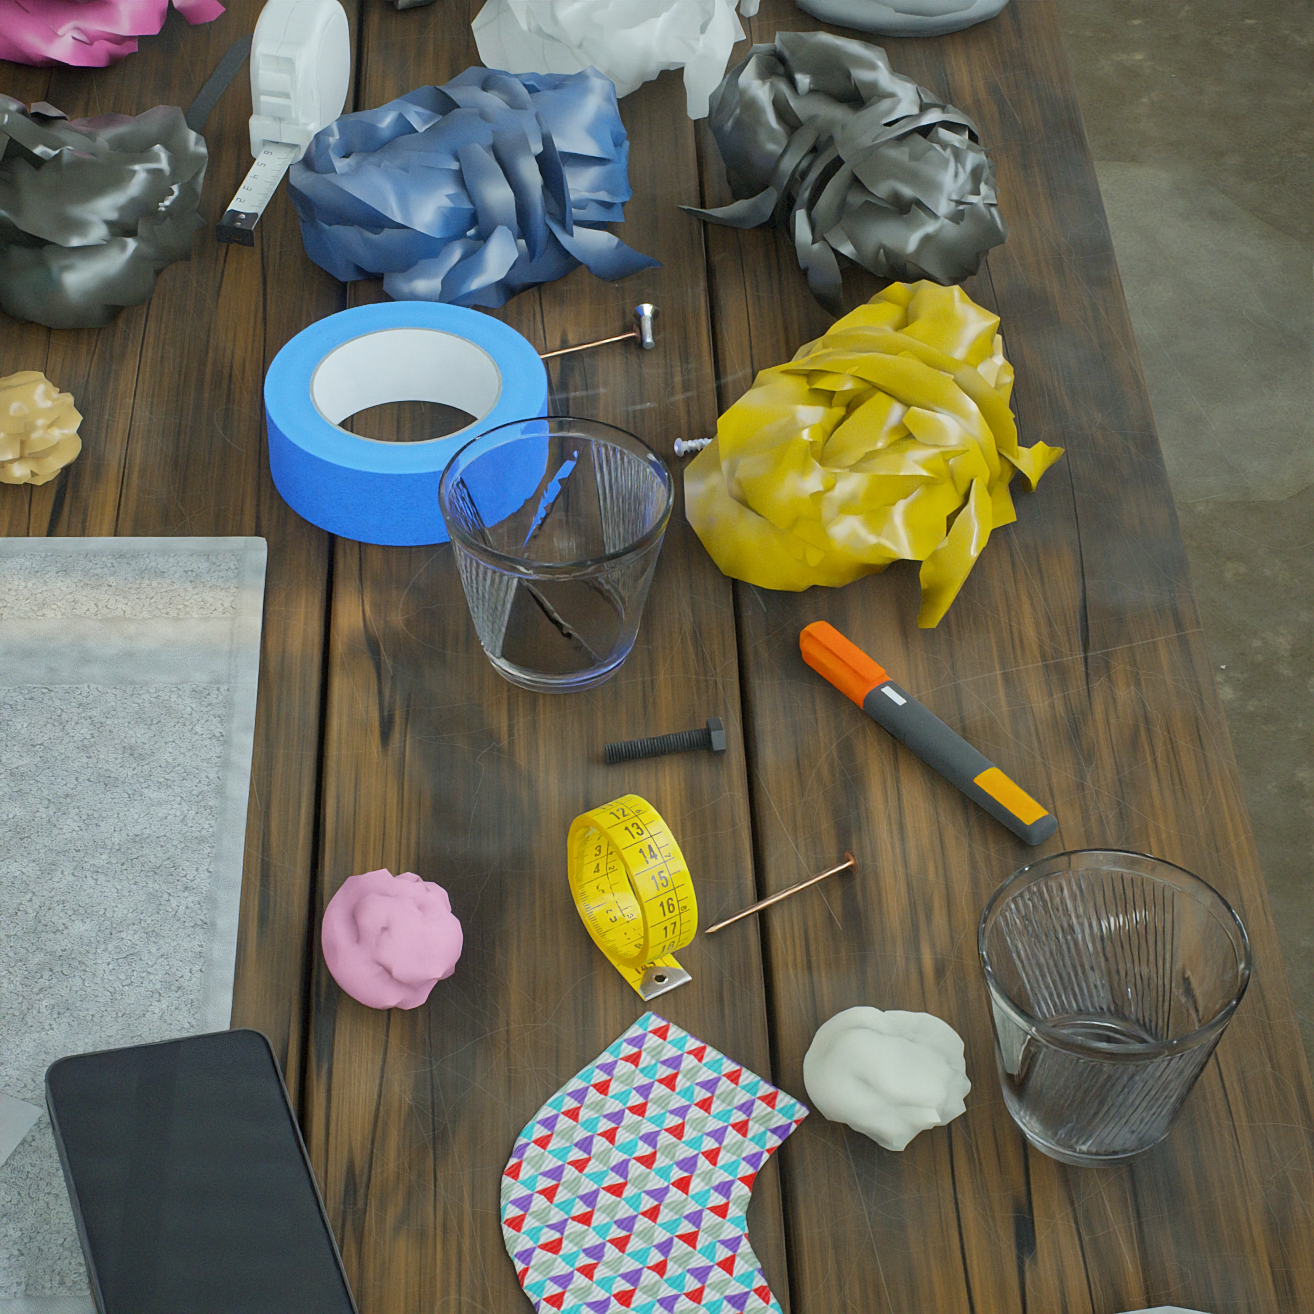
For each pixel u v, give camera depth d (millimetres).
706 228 1546
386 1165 1126
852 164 1452
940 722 1273
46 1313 1073
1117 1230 1109
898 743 1281
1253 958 1200
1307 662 2507
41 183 1441
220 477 1395
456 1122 1140
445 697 1297
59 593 1333
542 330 1474
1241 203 2955
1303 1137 1139
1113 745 1281
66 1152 1097
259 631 1317
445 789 1260
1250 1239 1106
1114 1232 1108
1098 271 1512
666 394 1441
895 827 1247
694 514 1344
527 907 1215
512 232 1457
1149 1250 1103
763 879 1229
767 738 1282
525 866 1230
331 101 1567
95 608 1326
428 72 1628
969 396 1342
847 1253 1100
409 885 1172
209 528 1370
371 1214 1110
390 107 1493
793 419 1317
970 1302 1086
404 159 1459
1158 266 2880
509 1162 1125
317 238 1468
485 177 1451
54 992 1175
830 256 1463
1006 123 1601
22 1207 1105
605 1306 1080
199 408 1429
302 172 1457
